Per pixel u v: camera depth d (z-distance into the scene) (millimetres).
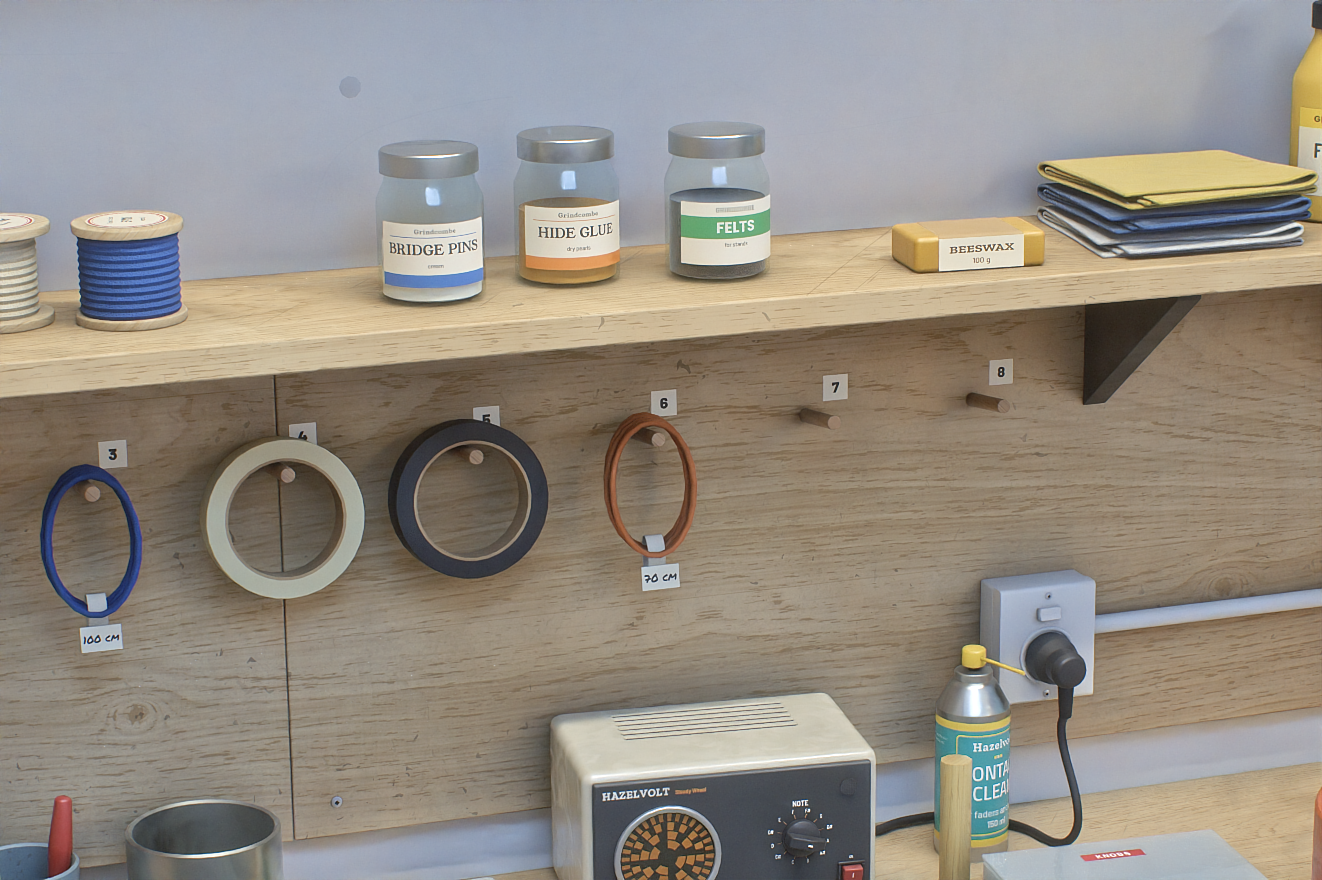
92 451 2106
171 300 1989
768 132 2223
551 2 2152
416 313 2015
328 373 2144
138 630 2145
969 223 2146
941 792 2217
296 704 2193
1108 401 2334
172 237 1984
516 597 2225
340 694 2201
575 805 2157
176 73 2085
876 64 2236
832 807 2163
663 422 2191
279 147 2118
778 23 2206
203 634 2160
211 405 2124
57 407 2092
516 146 2169
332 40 2112
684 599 2265
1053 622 2321
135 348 1932
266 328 1980
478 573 2158
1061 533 2348
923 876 2276
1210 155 2275
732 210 2073
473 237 2030
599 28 2167
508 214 2178
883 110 2246
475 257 2034
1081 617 2328
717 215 2072
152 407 2112
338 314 2015
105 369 1922
